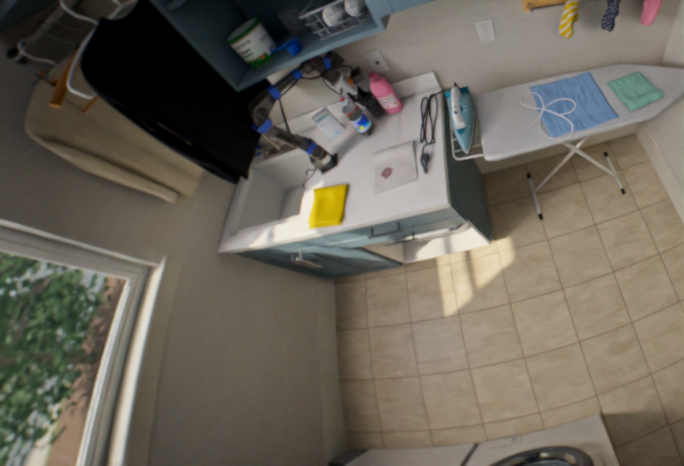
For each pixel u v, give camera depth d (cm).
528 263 158.7
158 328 36.6
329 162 95.6
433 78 116.0
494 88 134.9
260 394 62.5
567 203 181.0
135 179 40.1
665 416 100.8
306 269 119.4
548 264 157.9
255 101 63.4
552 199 183.2
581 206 179.3
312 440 71.7
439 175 94.4
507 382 117.9
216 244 73.4
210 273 65.8
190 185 62.1
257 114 61.8
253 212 95.6
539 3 101.6
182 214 60.5
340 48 89.5
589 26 119.4
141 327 32.0
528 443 88.3
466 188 131.3
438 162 97.7
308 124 109.6
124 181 36.4
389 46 97.5
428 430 99.5
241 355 63.9
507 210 179.9
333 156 98.9
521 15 105.7
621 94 114.4
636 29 127.5
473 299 146.3
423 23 95.0
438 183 92.5
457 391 114.2
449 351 127.7
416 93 119.6
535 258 160.4
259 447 47.7
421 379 117.0
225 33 52.7
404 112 113.7
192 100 45.7
